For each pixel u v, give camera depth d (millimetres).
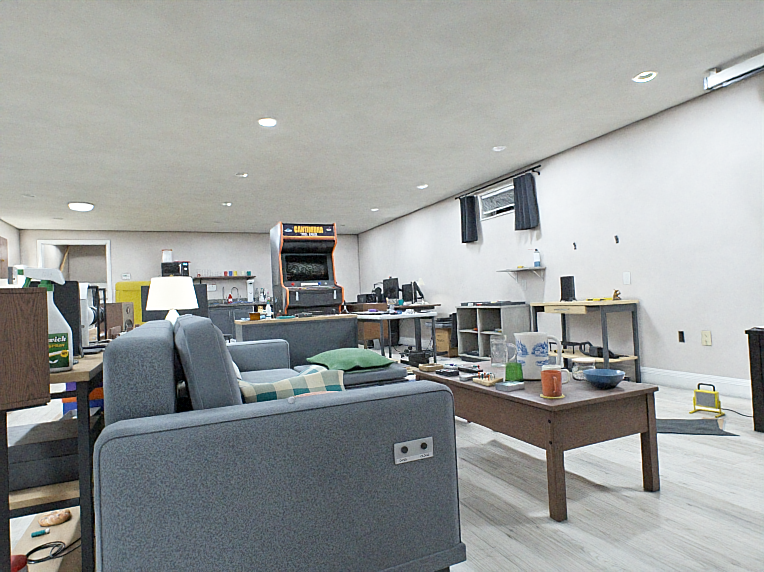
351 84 3167
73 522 1628
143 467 1002
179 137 3998
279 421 1131
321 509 1162
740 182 3403
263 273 9502
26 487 1191
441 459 1307
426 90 3315
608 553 1507
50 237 8027
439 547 1294
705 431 2686
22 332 928
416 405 1284
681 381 3836
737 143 3413
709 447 2435
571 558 1489
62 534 1543
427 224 7567
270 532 1108
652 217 4033
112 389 1125
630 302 4111
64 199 5976
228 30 2479
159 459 1015
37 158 4362
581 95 3527
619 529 1653
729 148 3462
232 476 1077
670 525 1664
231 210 7164
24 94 3087
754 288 3344
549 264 5152
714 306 3596
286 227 5268
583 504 1859
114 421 1123
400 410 1261
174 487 1023
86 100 3218
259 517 1100
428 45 2721
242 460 1089
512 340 5319
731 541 1543
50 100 3192
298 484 1141
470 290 6536
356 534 1195
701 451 2382
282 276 5315
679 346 3856
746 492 1896
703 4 2449
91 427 1338
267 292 9442
